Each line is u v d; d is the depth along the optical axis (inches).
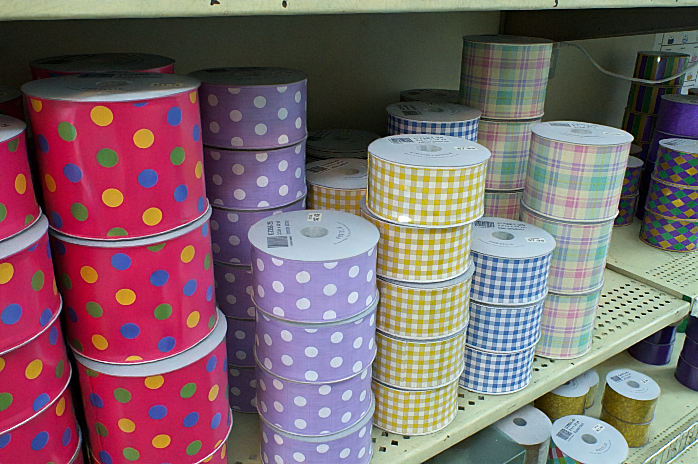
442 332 26.51
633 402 52.97
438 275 25.66
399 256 25.36
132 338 18.94
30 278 16.23
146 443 19.90
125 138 16.96
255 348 25.18
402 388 27.37
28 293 16.23
